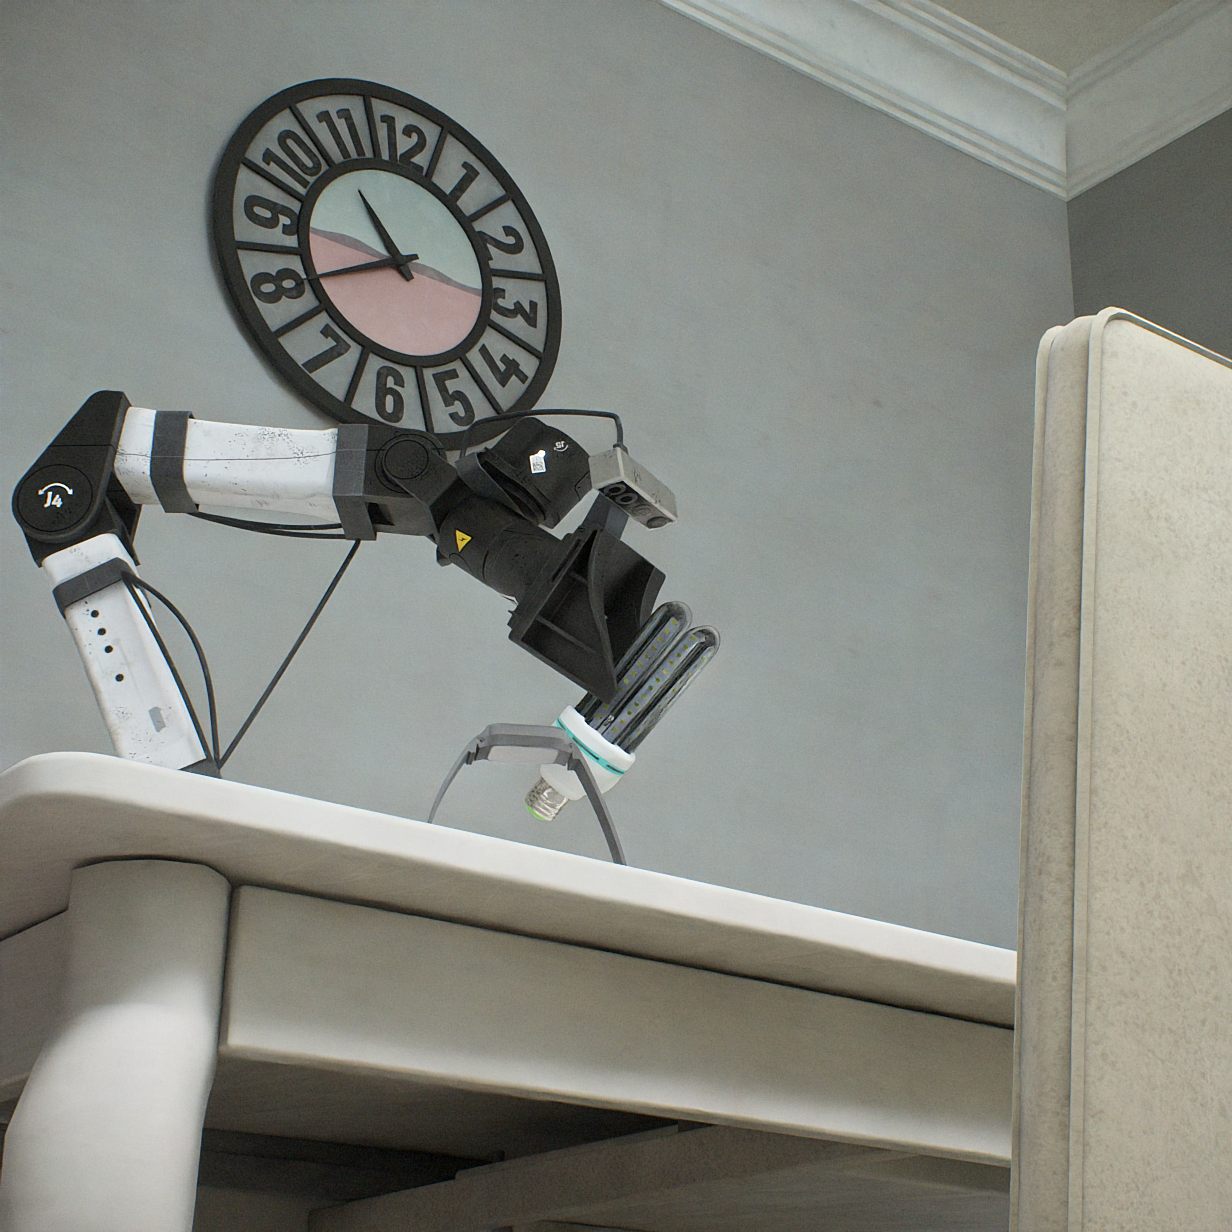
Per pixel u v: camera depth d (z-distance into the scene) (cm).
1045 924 97.2
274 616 264.1
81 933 108.7
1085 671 99.4
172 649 254.5
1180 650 102.4
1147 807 99.3
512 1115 175.6
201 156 277.9
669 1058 125.8
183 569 258.5
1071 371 104.5
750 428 323.3
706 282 326.9
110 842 107.4
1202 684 102.9
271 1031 111.2
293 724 261.3
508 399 293.2
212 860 110.2
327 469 165.0
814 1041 132.7
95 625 161.9
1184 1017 97.9
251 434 167.1
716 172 335.4
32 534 162.7
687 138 333.7
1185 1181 96.0
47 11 270.6
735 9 345.1
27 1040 117.2
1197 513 105.0
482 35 314.0
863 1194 159.4
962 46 366.5
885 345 347.3
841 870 307.9
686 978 128.2
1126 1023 95.7
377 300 284.7
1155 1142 95.3
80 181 266.0
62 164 265.2
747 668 308.5
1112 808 98.3
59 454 165.0
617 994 124.9
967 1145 137.7
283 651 263.4
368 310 283.3
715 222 331.9
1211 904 100.4
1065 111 380.5
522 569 159.6
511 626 156.6
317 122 287.3
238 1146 181.8
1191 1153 96.5
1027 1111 95.8
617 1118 176.6
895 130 365.0
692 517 310.8
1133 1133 94.6
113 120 271.6
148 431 166.9
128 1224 100.0
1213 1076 98.3
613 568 160.1
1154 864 98.8
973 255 367.8
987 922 322.4
